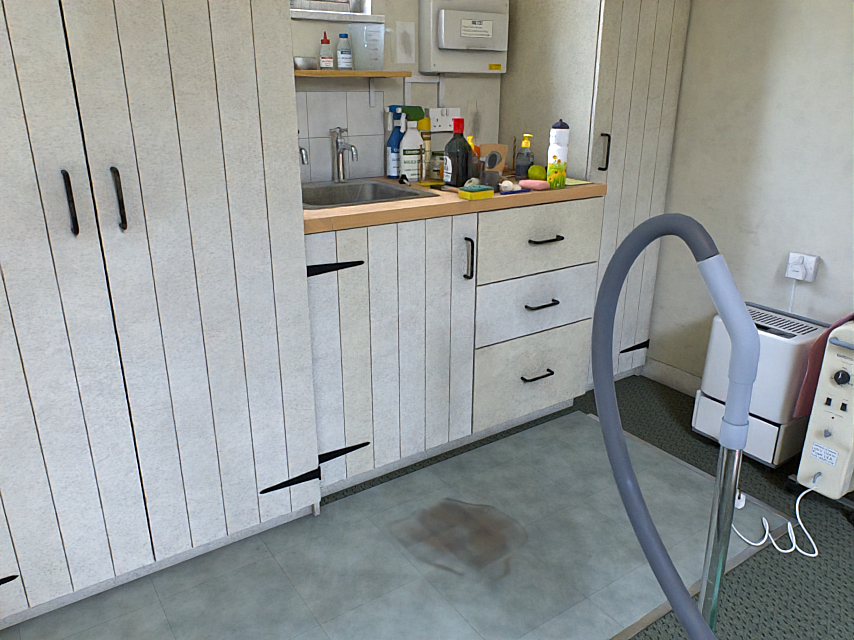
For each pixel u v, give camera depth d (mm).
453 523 1950
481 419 2303
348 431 1990
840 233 2165
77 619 1600
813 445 1905
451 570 1762
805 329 2114
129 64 1354
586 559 1806
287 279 1692
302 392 1814
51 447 1480
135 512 1637
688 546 1857
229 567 1772
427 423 2165
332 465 1992
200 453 1692
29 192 1318
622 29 2268
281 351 1741
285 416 1805
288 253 1673
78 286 1418
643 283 2744
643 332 2843
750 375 951
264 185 1587
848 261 2161
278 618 1604
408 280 1957
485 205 2027
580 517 1980
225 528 1797
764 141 2313
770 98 2268
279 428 1805
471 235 2045
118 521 1619
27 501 1484
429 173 2496
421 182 2317
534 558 1809
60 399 1462
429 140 2454
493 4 2453
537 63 2485
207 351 1625
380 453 2086
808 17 2121
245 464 1776
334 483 2090
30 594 1547
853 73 2046
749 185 2388
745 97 2339
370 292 1893
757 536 1899
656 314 2837
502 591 1691
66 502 1534
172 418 1622
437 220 1955
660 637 1556
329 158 2339
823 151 2160
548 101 2475
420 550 1839
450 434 2240
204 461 1705
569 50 2346
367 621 1596
